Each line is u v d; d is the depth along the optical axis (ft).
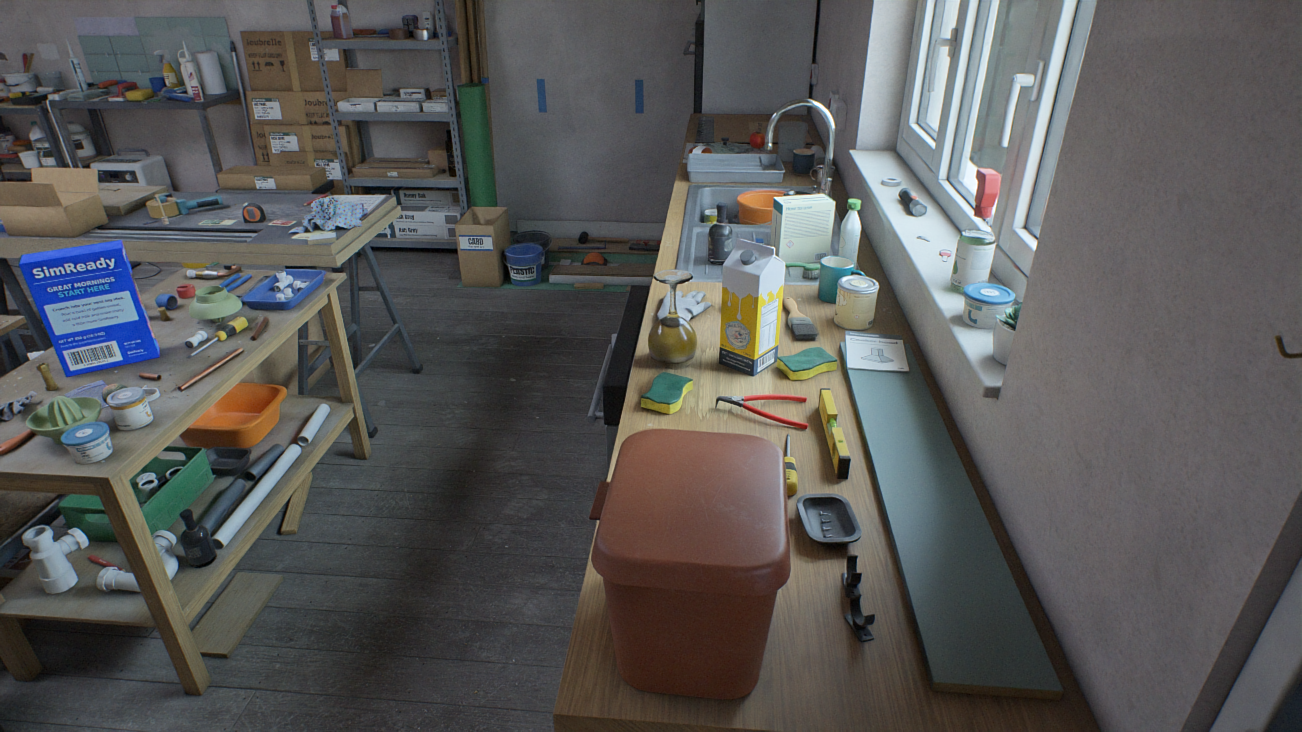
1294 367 1.980
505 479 9.168
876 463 4.237
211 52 15.084
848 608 3.387
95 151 16.492
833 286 6.153
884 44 8.021
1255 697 2.165
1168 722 2.454
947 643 3.148
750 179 9.378
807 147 10.996
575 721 2.944
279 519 8.560
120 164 15.745
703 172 9.363
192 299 7.980
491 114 15.544
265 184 14.377
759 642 2.818
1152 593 2.569
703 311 6.042
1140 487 2.664
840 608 3.387
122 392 5.848
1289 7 2.047
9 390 6.364
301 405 9.095
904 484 4.072
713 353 5.498
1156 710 2.521
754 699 2.983
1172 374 2.504
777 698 2.986
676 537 2.715
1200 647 2.310
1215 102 2.339
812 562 3.640
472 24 14.296
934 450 4.341
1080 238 3.177
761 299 4.950
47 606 6.346
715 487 2.962
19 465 5.439
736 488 2.956
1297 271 1.982
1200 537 2.330
